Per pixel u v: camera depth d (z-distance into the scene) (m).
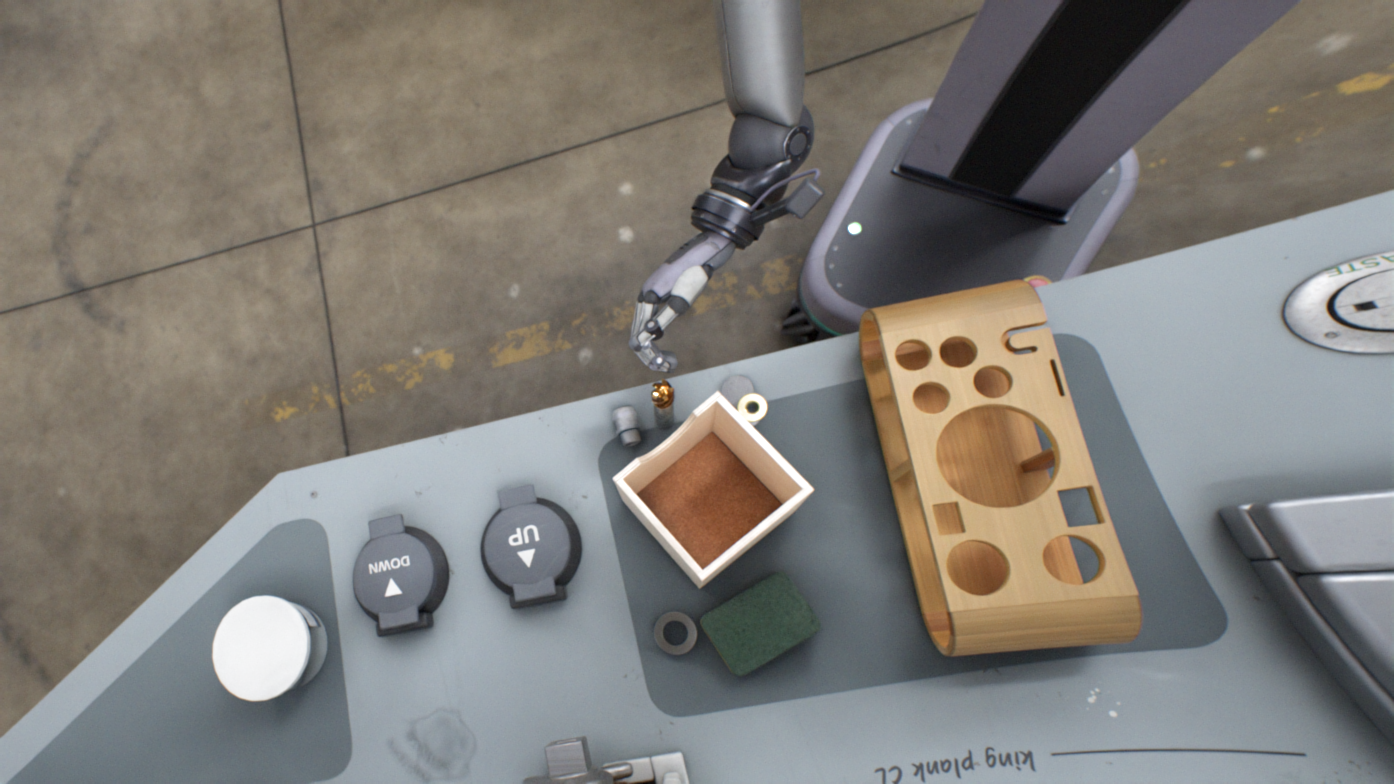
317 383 1.850
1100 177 1.332
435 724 0.834
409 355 1.814
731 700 0.776
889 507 0.780
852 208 1.408
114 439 1.938
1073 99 1.131
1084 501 0.746
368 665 0.862
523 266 1.796
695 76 1.795
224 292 1.954
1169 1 0.998
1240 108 1.550
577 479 0.853
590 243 1.771
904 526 0.763
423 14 1.987
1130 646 0.718
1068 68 1.095
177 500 1.868
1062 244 1.322
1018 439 0.757
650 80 1.817
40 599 1.892
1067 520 0.746
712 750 0.771
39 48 2.225
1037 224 1.337
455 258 1.837
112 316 2.010
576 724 0.803
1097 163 1.209
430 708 0.838
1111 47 1.056
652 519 0.699
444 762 0.824
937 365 0.716
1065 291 0.786
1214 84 1.567
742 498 0.795
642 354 0.733
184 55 2.122
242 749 0.874
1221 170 1.534
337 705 0.861
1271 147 1.528
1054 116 1.165
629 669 0.802
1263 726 0.696
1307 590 0.681
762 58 0.622
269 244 1.954
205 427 1.891
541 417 0.876
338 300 1.882
